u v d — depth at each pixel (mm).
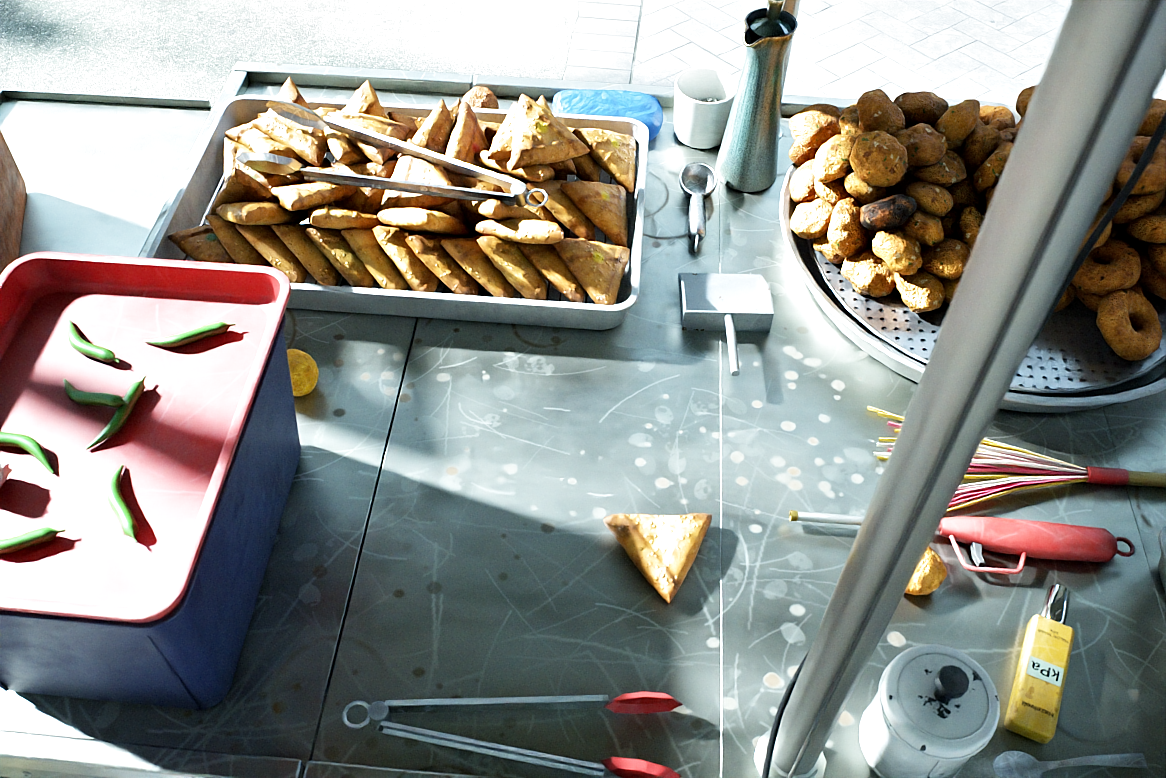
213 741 770
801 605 852
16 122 1286
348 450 940
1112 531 902
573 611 844
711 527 897
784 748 727
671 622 840
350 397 978
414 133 1138
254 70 1280
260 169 1055
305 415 964
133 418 746
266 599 845
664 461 940
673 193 1172
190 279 816
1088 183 340
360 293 1003
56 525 688
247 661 811
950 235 1042
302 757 764
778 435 961
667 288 1077
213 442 734
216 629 739
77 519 692
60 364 776
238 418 716
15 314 802
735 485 925
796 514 889
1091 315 1027
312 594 849
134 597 657
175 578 666
